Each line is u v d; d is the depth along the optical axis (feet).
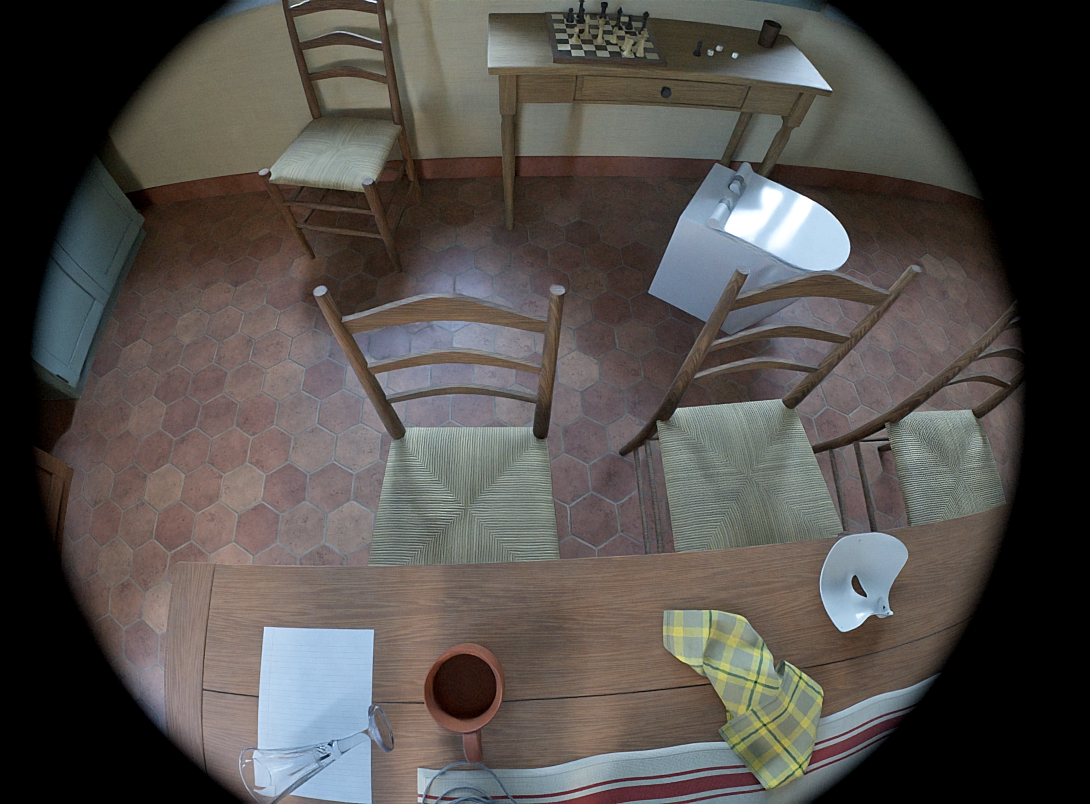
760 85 4.162
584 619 1.990
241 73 4.875
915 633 1.930
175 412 5.007
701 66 4.144
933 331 5.758
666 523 4.600
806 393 3.365
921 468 3.348
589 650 1.933
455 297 2.199
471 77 5.308
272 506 4.581
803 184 6.956
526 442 3.418
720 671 1.843
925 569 2.070
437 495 3.216
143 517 4.460
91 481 4.595
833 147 6.265
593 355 5.442
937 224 6.778
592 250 6.159
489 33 4.324
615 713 1.822
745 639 1.900
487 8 4.529
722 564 2.099
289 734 1.736
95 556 4.228
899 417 3.466
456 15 4.580
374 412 5.067
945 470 3.353
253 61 4.760
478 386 2.949
